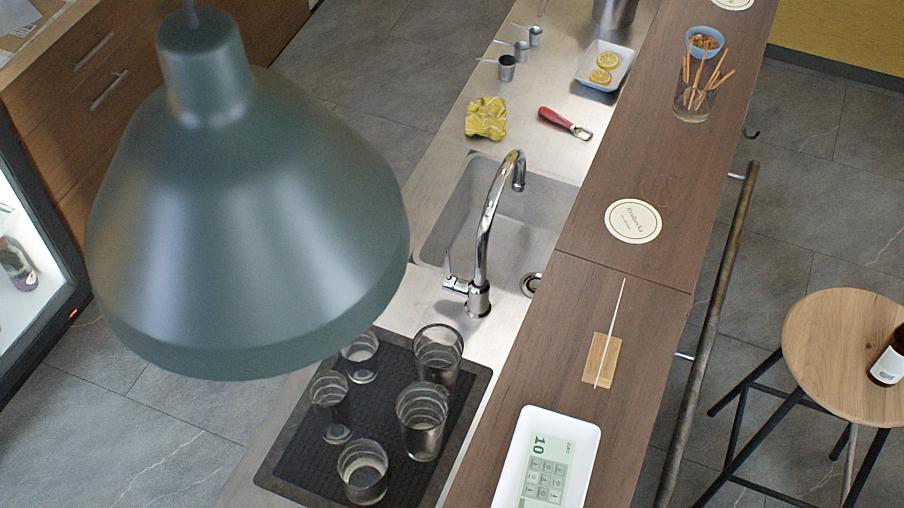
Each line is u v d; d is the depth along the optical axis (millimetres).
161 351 527
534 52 2116
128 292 518
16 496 2326
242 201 484
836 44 3356
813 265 2864
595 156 1619
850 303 1876
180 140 480
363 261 540
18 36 2102
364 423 1494
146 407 2495
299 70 3401
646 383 1326
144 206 493
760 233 2943
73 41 2250
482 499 1208
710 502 2359
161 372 2566
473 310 1627
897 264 2874
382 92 3333
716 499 2364
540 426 1272
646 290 1433
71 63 2239
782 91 3386
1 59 2057
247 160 483
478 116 1956
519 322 1635
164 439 2436
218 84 462
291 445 1467
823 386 1749
